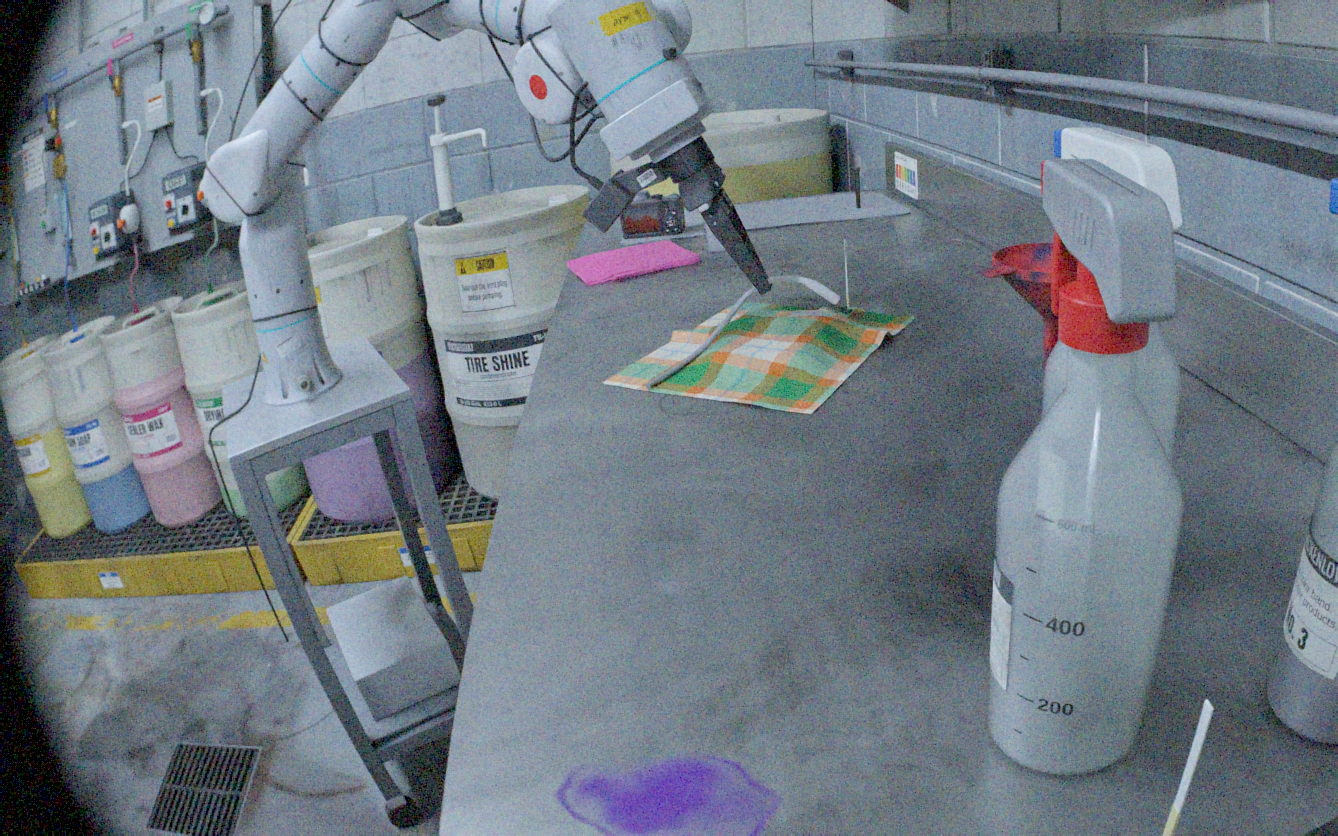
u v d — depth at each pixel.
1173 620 0.460
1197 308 0.771
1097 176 0.298
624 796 0.350
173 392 1.799
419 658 1.261
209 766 1.224
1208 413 0.713
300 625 1.025
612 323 1.007
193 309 1.868
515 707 0.402
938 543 0.551
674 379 0.827
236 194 0.892
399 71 2.099
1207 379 0.771
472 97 2.204
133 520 1.837
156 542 1.795
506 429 1.994
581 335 0.971
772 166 1.938
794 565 0.533
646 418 0.747
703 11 2.312
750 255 0.855
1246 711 0.383
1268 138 0.655
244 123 1.778
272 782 1.236
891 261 1.215
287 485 2.018
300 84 0.883
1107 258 0.272
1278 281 0.684
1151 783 0.348
